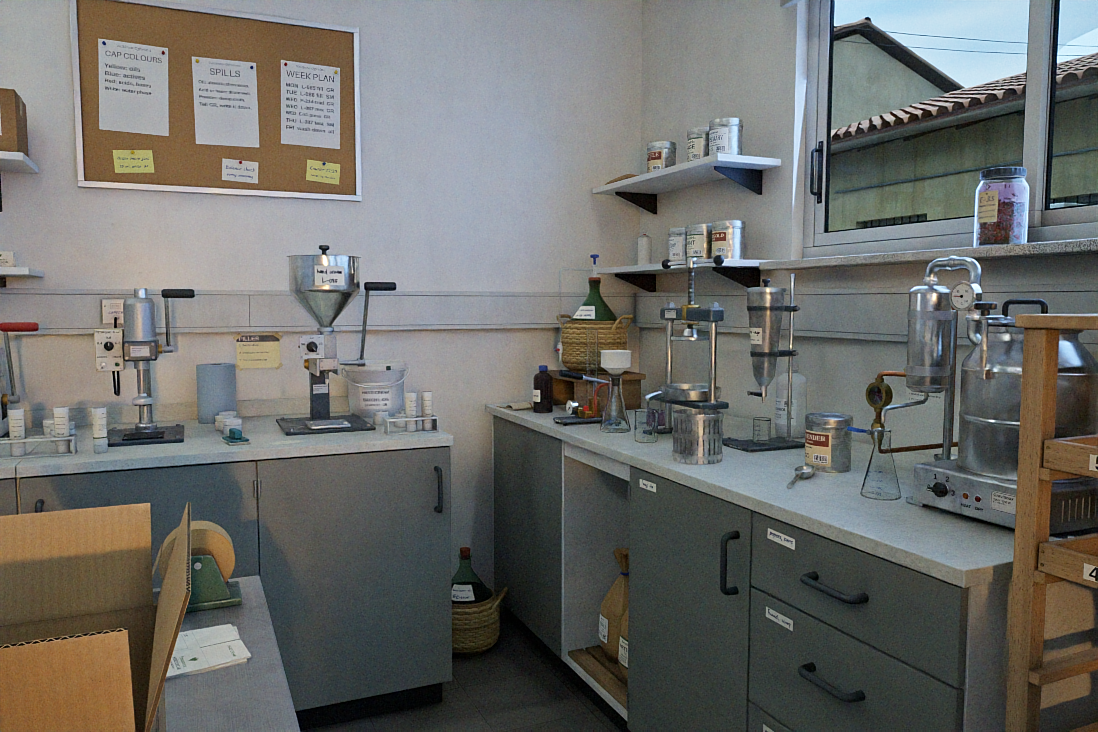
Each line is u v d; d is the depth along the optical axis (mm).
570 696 2719
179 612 569
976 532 1477
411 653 2543
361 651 2477
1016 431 1482
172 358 2875
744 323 2881
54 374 2732
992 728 1340
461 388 3322
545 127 3389
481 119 3274
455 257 3271
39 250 2688
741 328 2897
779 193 2757
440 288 3255
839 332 2462
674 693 2079
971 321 1663
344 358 3121
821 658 1583
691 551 1987
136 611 815
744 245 2784
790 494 1768
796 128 2682
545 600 2883
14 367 2684
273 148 2950
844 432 1987
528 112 3353
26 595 780
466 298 3256
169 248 2846
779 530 1684
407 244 3188
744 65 2906
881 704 1447
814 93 2652
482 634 2999
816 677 1545
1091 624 1428
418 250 3208
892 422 2343
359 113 3059
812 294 2568
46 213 2689
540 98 3370
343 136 3047
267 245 2977
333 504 2410
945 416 1813
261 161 2937
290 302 2982
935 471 1601
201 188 2857
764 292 2266
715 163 2700
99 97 2715
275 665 1024
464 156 3256
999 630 1329
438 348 3270
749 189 2818
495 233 3333
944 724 1325
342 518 2424
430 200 3213
